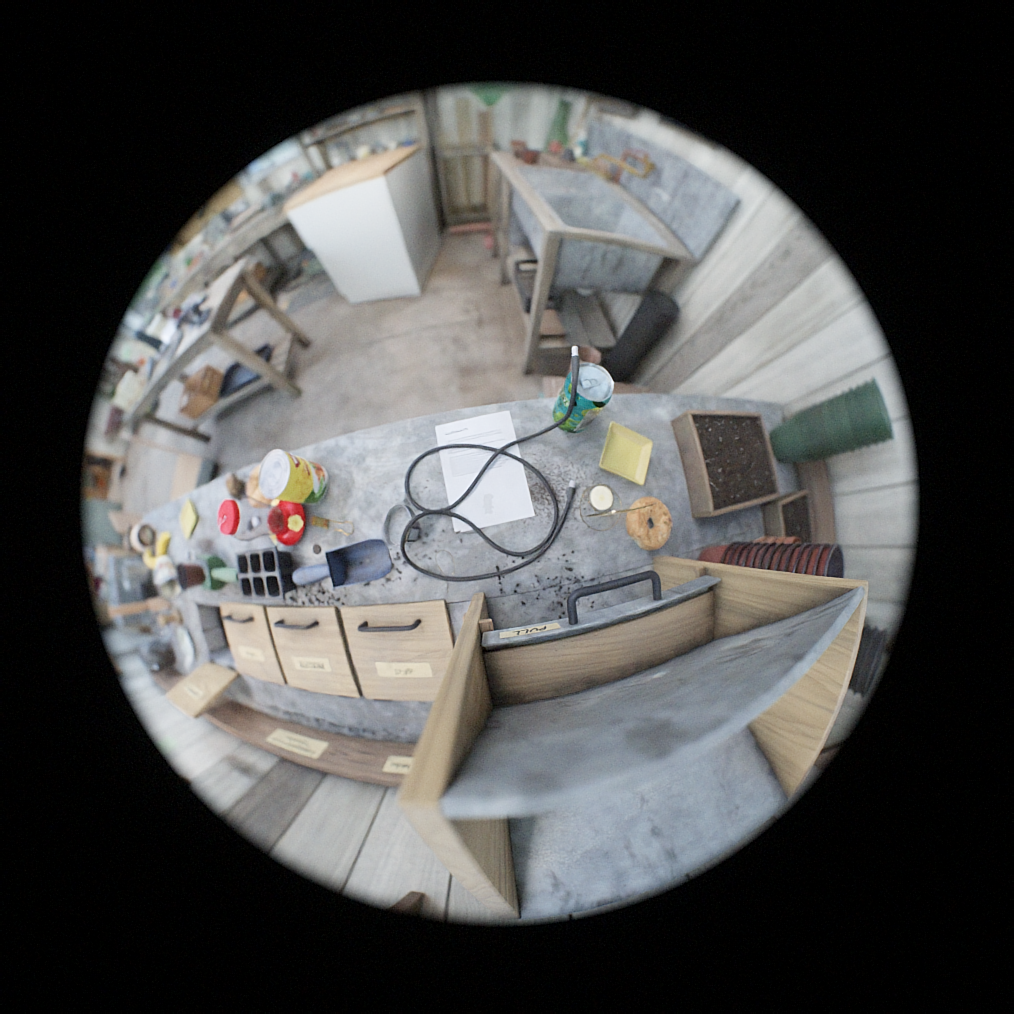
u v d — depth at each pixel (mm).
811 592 104
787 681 51
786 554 195
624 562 381
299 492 323
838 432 204
